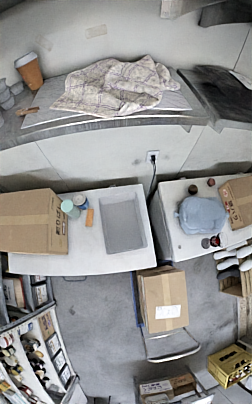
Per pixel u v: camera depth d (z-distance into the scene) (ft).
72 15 0.666
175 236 3.154
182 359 3.626
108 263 2.889
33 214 2.225
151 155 3.037
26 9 0.396
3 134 0.894
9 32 0.548
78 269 2.800
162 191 3.558
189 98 1.101
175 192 3.561
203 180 3.728
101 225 3.194
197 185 3.662
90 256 2.925
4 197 2.307
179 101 1.051
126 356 3.771
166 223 3.349
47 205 2.301
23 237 2.061
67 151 2.566
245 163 3.965
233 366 2.236
